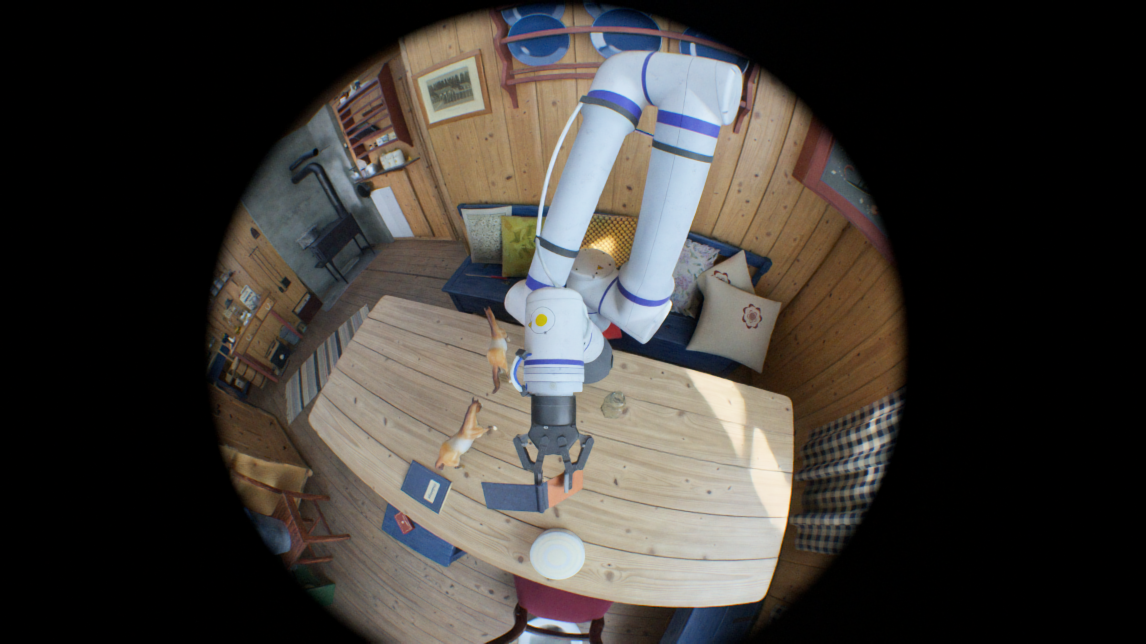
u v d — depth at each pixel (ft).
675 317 3.805
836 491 1.138
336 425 2.090
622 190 3.142
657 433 1.958
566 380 1.135
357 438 2.017
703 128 0.753
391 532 2.221
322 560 2.284
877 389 1.100
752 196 2.292
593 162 1.110
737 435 1.844
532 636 1.915
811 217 1.936
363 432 2.057
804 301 2.887
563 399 1.160
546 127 2.547
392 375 2.419
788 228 2.327
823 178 1.180
